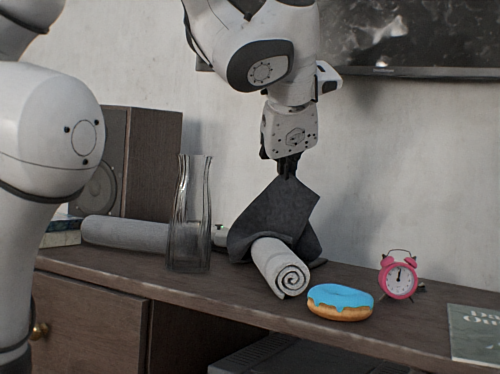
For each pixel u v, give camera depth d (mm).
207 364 1177
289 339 1218
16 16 527
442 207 1262
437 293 1092
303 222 1171
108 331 1031
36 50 1860
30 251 525
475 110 1224
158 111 1380
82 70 1766
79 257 1148
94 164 496
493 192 1211
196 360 1142
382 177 1325
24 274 530
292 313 898
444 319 930
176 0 1589
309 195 1163
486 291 1138
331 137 1382
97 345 1045
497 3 1106
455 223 1250
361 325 867
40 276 1111
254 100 1480
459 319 918
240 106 1501
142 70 1653
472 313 958
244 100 1494
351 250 1366
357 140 1351
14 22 524
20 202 474
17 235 498
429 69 1171
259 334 1347
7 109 447
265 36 925
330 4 1269
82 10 1758
